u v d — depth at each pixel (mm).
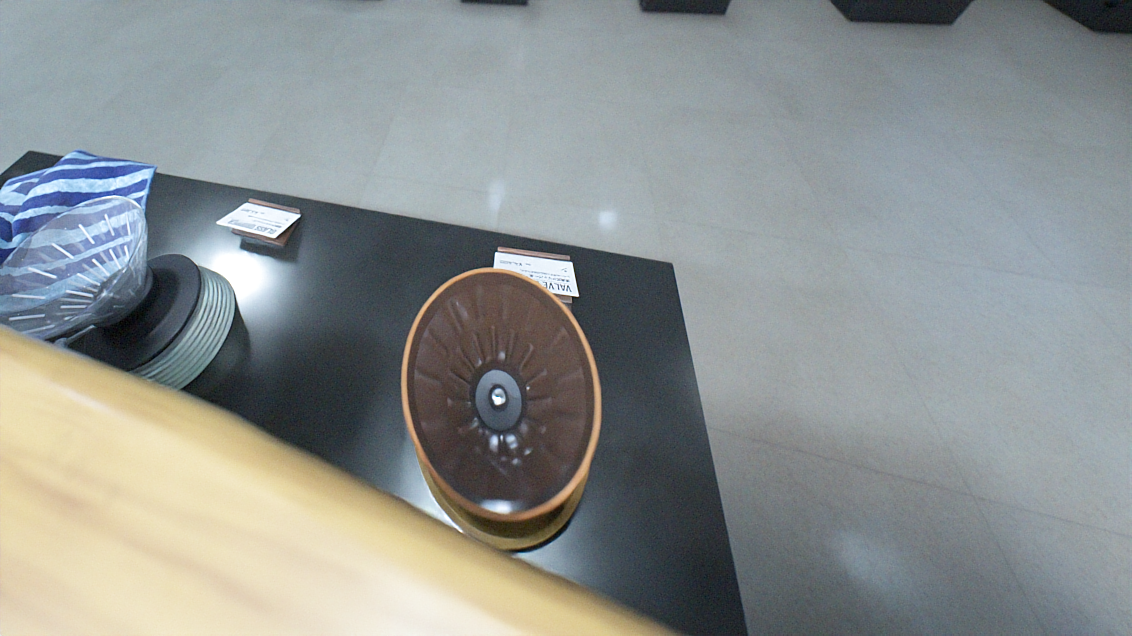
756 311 979
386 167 1408
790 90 1493
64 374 216
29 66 2122
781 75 1554
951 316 934
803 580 681
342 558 157
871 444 793
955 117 1337
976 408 817
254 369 430
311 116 1635
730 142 1349
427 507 342
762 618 658
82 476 182
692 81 1576
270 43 2064
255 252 529
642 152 1353
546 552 317
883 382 860
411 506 176
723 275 1046
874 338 918
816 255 1061
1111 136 1232
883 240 1072
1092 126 1264
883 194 1166
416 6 2198
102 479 181
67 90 1930
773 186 1217
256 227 521
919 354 889
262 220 538
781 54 1641
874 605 657
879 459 777
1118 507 707
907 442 790
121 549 164
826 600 665
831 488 755
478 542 165
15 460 189
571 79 1650
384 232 532
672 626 286
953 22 1660
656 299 442
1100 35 1549
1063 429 783
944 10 1637
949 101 1387
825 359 898
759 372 892
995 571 670
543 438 263
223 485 175
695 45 1734
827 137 1327
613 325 428
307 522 165
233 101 1752
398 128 1540
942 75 1477
